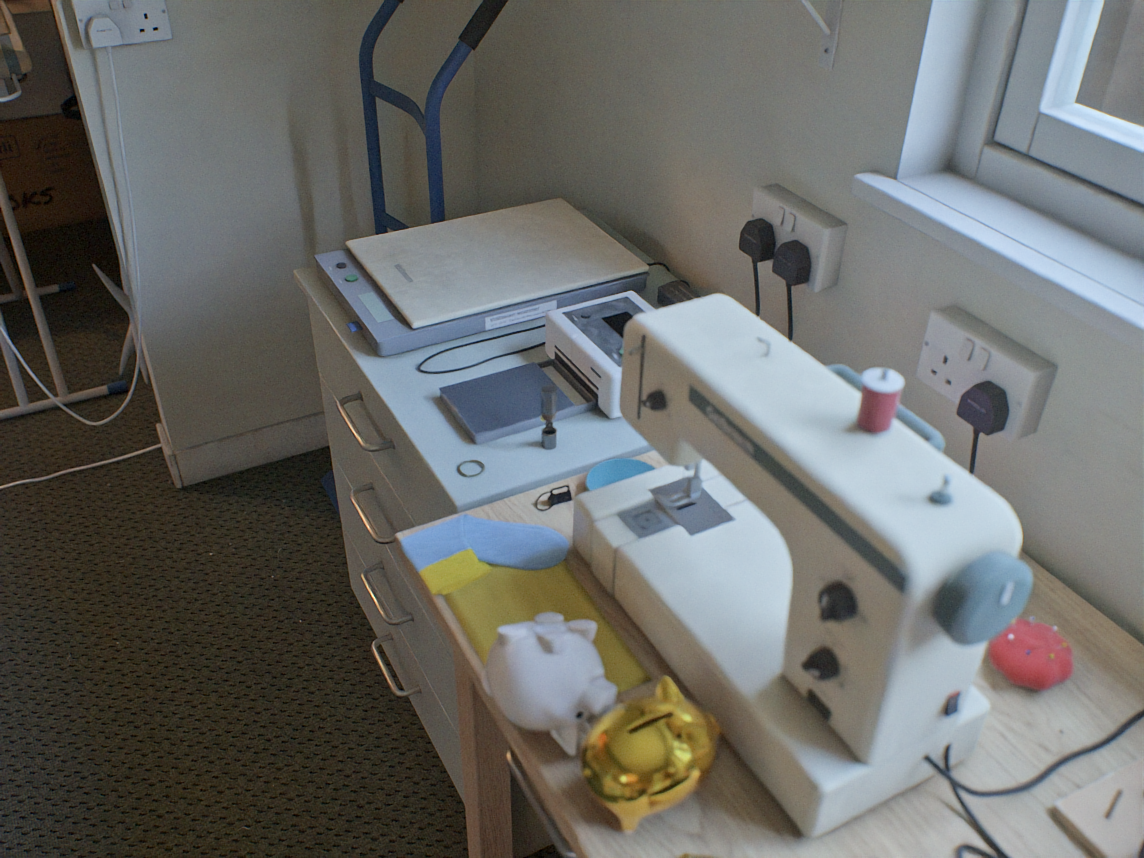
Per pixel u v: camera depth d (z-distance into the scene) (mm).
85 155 3361
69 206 3416
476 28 1657
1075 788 882
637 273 1542
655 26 1553
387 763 1773
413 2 2051
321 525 2261
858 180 1212
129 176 1969
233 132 2017
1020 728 931
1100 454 1060
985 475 1209
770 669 884
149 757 1777
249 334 2255
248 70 1971
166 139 1966
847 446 786
